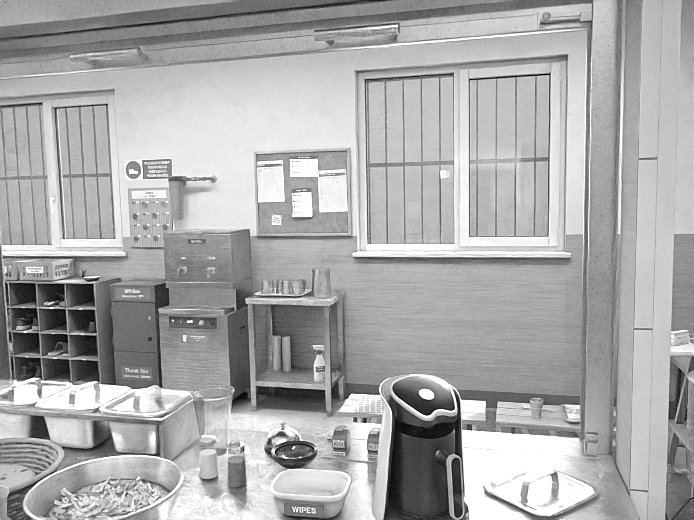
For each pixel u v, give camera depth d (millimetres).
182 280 4276
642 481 1110
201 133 4551
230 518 1057
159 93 4604
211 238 4189
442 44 4057
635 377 1096
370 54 4182
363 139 4328
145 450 1310
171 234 4265
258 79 4399
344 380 4442
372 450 1275
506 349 4151
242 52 1389
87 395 1427
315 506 1023
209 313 4105
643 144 1055
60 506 991
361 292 4365
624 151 1181
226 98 4474
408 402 949
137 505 981
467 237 4194
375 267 4321
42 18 1421
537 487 1140
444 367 4269
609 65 1210
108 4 1375
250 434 1439
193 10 1360
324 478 1118
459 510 911
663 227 1060
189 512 1080
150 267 4770
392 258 4285
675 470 2421
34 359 4997
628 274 1139
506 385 4175
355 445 1362
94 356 4695
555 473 1150
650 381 1090
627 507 1066
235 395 4227
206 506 1101
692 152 3752
